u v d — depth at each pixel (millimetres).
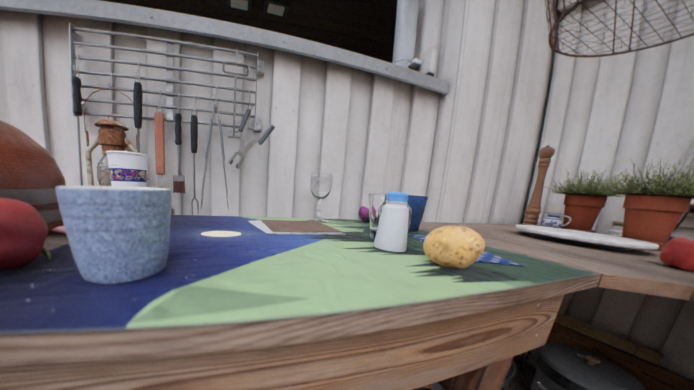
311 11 1491
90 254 181
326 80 877
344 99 909
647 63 739
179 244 348
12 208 185
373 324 195
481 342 302
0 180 276
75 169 734
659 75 711
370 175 1017
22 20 582
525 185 1209
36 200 328
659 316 726
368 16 1527
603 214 909
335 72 874
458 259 280
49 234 361
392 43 1841
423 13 1084
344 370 238
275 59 807
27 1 546
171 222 540
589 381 709
